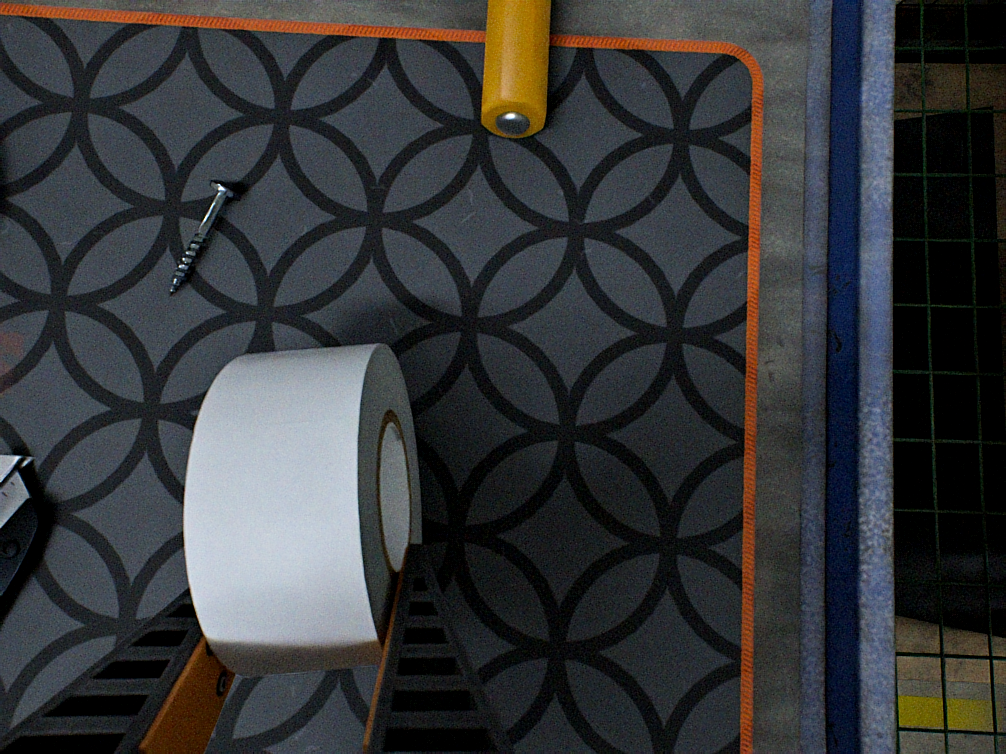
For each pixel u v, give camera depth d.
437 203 0.218
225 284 0.216
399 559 0.174
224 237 0.217
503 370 0.212
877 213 0.200
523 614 0.205
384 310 0.215
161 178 0.219
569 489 0.209
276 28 0.224
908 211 0.975
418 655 0.130
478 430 0.211
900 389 0.941
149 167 0.220
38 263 0.217
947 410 0.947
